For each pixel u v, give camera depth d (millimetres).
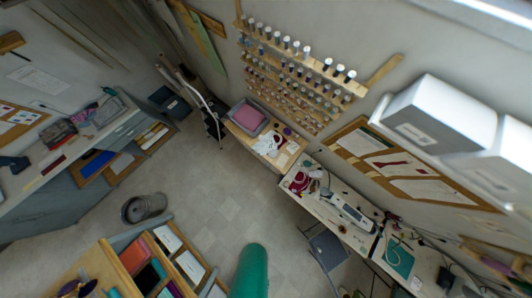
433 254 1119
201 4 767
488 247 717
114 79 1557
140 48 1572
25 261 1613
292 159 1176
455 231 811
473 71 303
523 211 319
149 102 2064
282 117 1265
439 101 317
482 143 278
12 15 886
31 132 1279
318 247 1352
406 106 327
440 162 376
